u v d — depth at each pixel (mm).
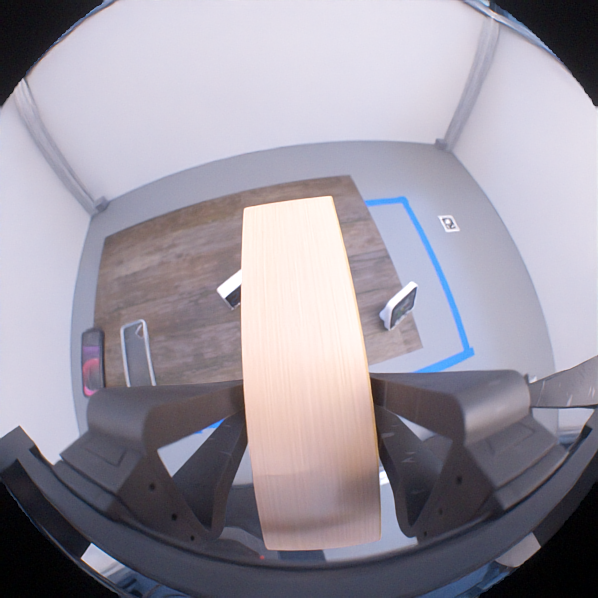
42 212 342
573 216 275
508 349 439
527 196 442
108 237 562
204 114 493
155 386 57
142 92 347
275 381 73
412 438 63
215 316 476
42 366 306
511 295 492
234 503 309
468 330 462
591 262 237
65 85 158
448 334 461
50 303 385
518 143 384
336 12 247
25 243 282
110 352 441
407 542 275
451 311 479
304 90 494
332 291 84
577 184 216
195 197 601
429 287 501
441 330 464
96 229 582
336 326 79
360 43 347
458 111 541
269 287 86
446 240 549
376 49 363
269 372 74
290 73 434
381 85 487
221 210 576
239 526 286
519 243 537
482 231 568
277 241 94
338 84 484
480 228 571
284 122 590
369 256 525
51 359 348
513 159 438
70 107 239
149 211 592
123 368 430
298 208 101
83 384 391
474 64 319
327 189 599
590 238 225
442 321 472
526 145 355
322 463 61
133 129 439
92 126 349
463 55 305
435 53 336
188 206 586
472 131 558
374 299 488
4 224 185
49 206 371
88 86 224
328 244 92
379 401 71
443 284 503
